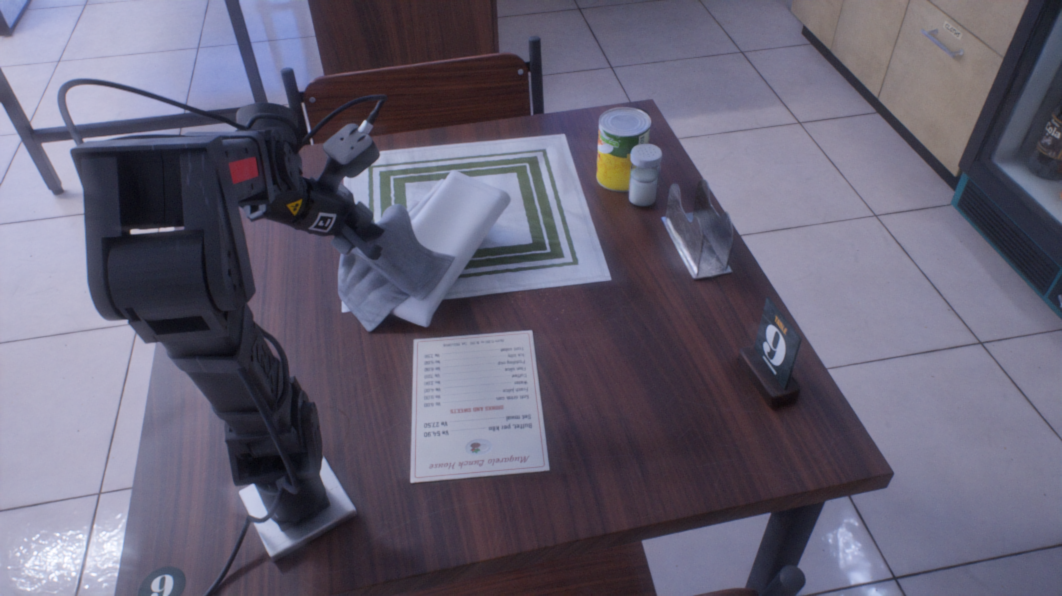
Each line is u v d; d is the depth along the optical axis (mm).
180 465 881
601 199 1213
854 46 2722
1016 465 1737
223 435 909
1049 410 1841
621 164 1191
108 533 1658
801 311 2083
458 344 1000
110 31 3315
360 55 2585
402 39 2576
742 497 839
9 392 1935
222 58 3135
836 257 2232
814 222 2344
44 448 1815
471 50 2647
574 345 998
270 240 1156
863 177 2499
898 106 2531
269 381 676
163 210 552
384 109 1402
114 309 531
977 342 1995
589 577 1090
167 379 970
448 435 900
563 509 832
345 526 823
